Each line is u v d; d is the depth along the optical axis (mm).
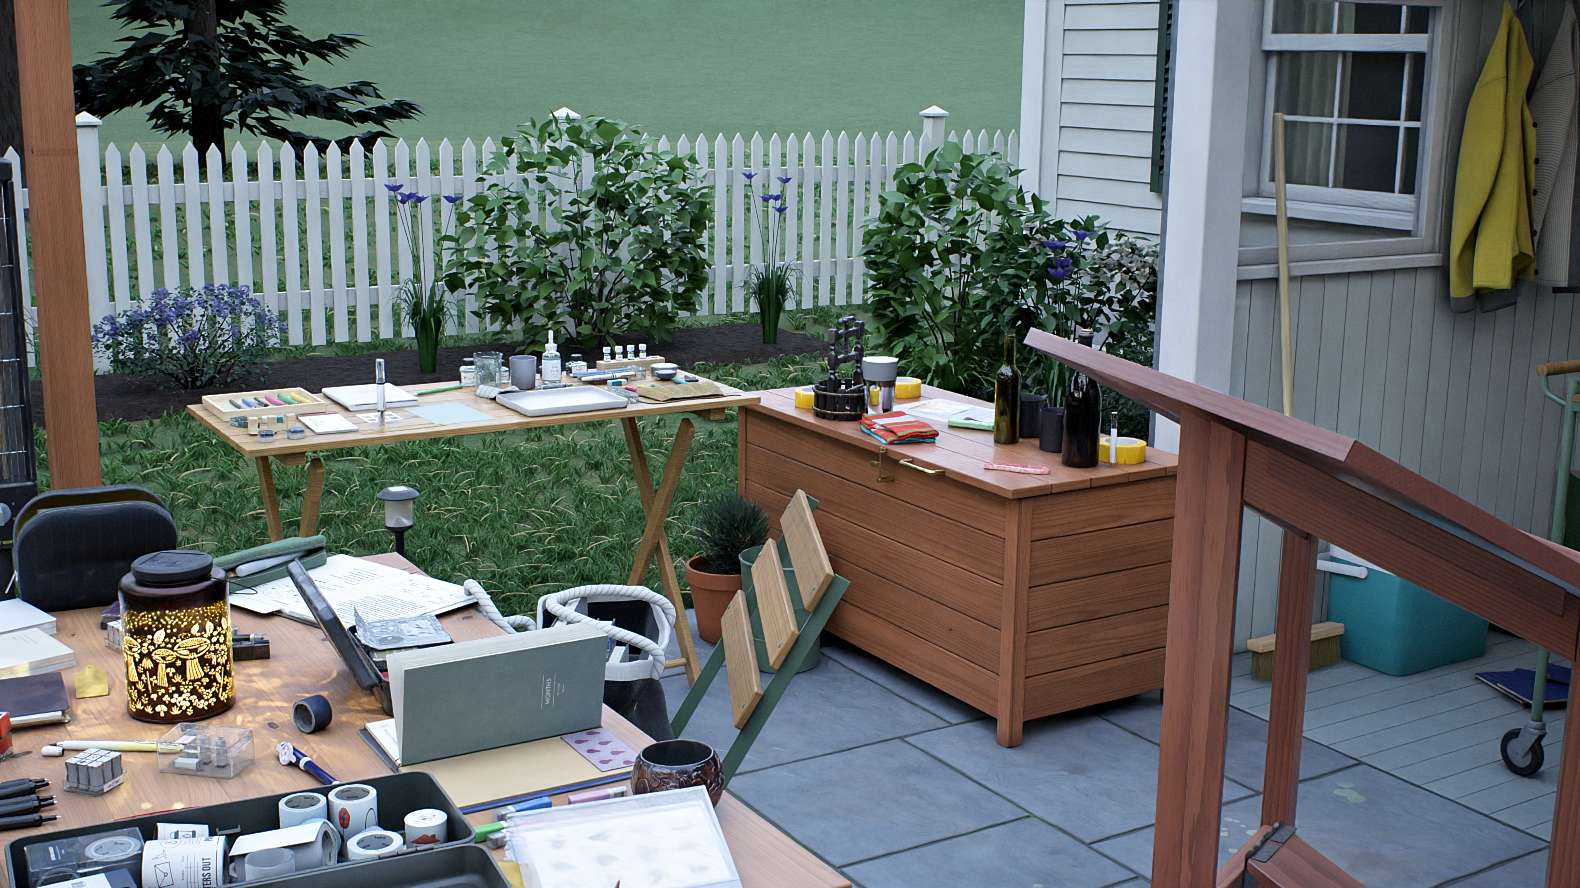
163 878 1348
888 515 4053
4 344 3353
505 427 3610
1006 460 3861
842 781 3564
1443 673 4233
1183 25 3920
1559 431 4894
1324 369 4326
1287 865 1779
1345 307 4323
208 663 1868
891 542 4054
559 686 1806
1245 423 1378
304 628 2179
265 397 3775
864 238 7341
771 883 1521
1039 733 3831
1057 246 6147
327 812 1498
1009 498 3610
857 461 4142
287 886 1325
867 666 4243
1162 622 3925
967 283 7491
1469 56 4391
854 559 4198
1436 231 4461
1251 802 3481
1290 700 1869
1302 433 1310
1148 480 3817
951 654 3893
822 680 4143
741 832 1621
